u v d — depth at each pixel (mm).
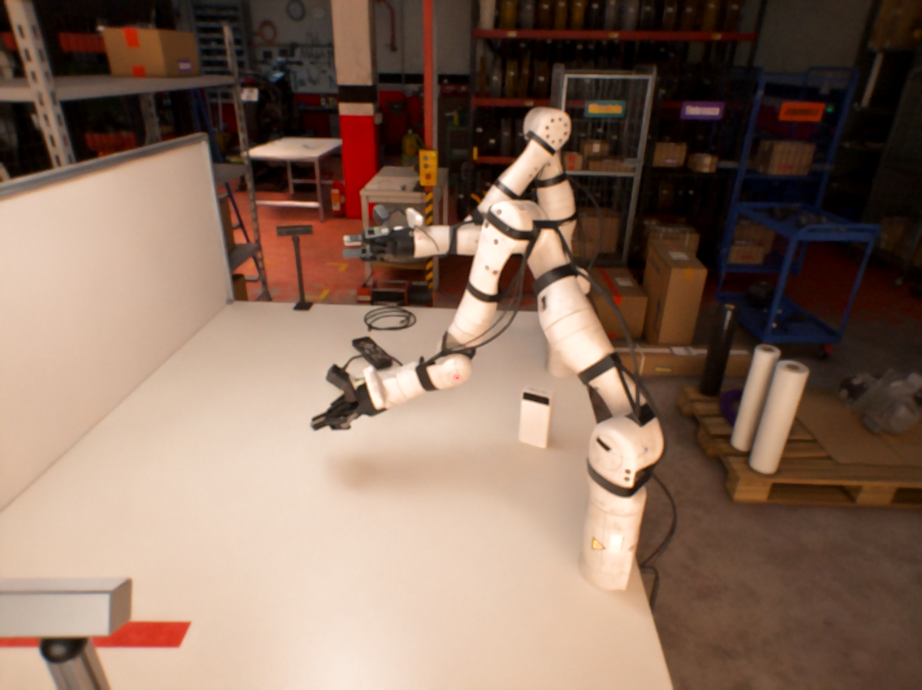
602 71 4995
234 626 957
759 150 4779
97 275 1453
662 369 3591
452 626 963
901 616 2068
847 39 6963
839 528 2451
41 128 2146
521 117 7745
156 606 990
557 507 1222
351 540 1130
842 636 1991
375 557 1092
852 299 3641
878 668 1889
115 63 2204
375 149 6633
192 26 10875
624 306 3980
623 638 948
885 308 4666
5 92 1484
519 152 6593
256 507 1208
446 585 1037
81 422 1416
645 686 877
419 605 999
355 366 1764
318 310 2147
